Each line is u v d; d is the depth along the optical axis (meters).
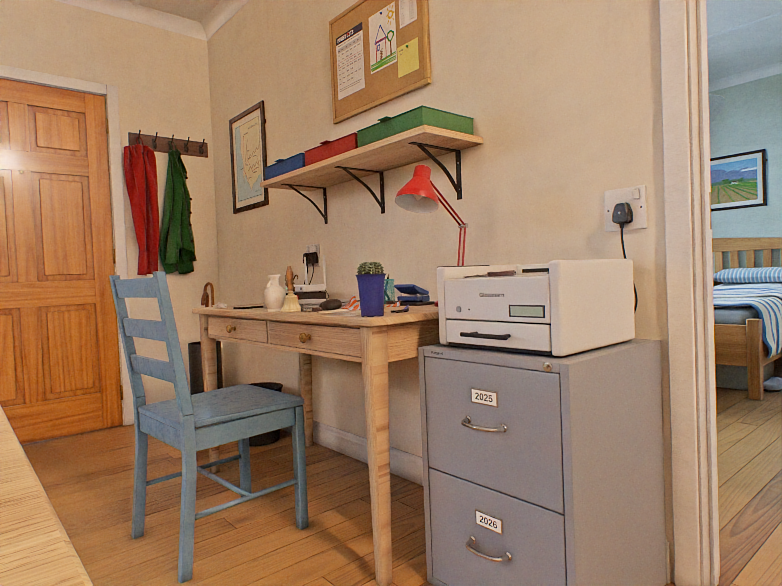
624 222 1.446
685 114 1.324
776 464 2.202
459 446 1.348
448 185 1.966
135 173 3.203
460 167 1.910
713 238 5.089
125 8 3.232
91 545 1.750
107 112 3.188
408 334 1.522
